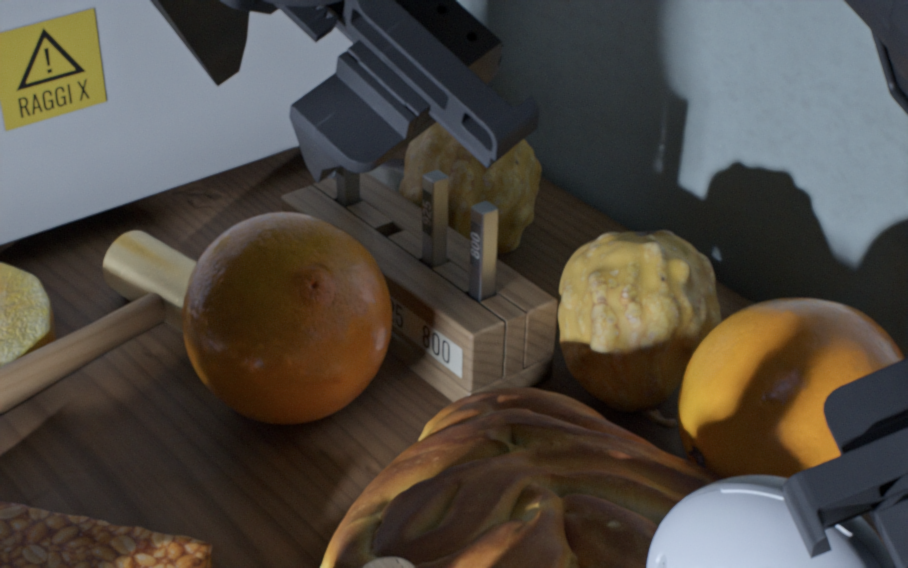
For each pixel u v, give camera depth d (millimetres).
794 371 516
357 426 617
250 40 734
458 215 677
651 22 698
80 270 715
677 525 392
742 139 677
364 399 631
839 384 513
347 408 627
